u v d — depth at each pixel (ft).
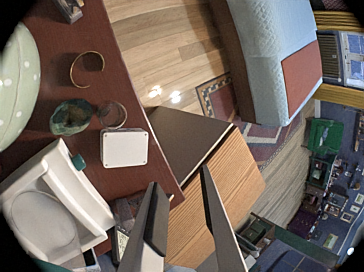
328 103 10.820
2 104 0.278
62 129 0.785
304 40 5.018
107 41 0.923
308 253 6.704
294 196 13.850
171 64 4.661
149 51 4.228
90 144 1.014
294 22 4.206
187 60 4.901
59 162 0.744
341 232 12.092
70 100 0.847
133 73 4.151
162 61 4.497
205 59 5.230
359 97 7.611
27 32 0.352
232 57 5.170
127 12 3.598
